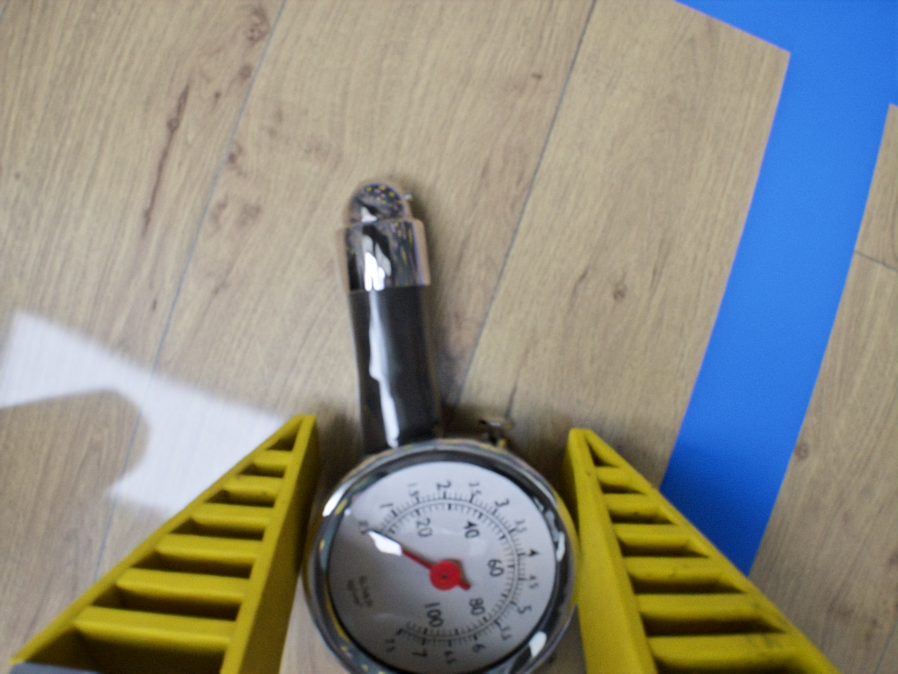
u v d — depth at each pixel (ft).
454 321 0.478
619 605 0.312
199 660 0.288
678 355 0.489
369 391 0.420
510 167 0.476
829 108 0.488
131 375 0.465
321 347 0.473
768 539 0.501
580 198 0.480
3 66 0.448
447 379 0.479
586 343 0.485
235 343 0.469
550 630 0.396
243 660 0.267
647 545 0.360
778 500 0.500
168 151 0.460
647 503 0.381
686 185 0.484
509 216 0.477
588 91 0.477
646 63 0.479
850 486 0.504
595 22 0.475
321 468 0.476
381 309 0.413
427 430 0.423
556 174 0.478
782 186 0.488
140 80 0.456
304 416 0.437
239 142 0.463
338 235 0.421
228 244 0.466
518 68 0.473
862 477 0.504
